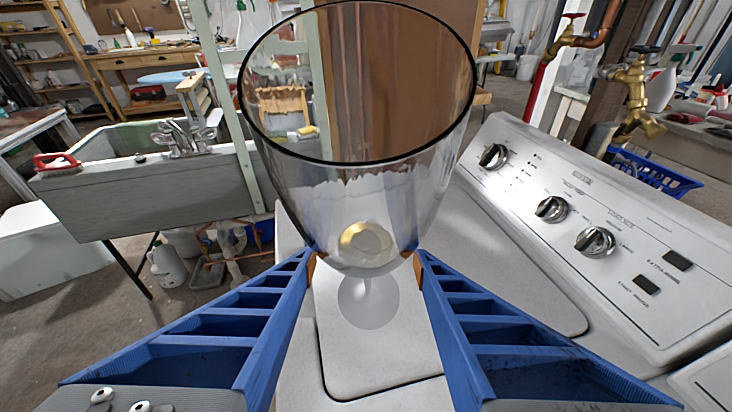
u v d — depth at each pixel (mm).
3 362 1453
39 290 1811
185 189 1311
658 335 443
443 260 630
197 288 1738
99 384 59
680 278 436
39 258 1727
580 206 580
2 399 1315
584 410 55
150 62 3892
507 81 5029
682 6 1618
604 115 802
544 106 1786
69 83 4290
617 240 515
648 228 482
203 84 1604
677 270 441
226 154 1263
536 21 4891
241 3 1016
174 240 1854
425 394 429
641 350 458
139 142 1680
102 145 1578
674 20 1660
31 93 2478
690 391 405
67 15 3821
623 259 501
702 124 1167
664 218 468
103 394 55
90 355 1460
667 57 3380
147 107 4220
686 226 445
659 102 1256
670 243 455
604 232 529
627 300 484
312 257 126
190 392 57
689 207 469
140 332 1548
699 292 417
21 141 1911
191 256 1974
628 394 62
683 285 432
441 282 106
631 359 454
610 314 500
